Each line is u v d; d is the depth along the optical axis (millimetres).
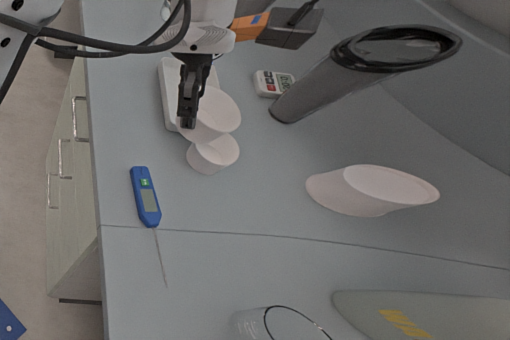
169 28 440
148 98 817
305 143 769
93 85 832
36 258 1525
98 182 704
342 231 671
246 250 644
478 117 760
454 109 777
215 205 687
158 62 877
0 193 1672
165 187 704
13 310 1419
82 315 1418
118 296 598
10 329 1364
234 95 832
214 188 706
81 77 973
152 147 750
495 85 759
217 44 403
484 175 738
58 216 1185
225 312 589
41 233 1581
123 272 618
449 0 841
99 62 869
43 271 1499
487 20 804
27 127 1869
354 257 648
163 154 742
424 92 803
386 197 656
